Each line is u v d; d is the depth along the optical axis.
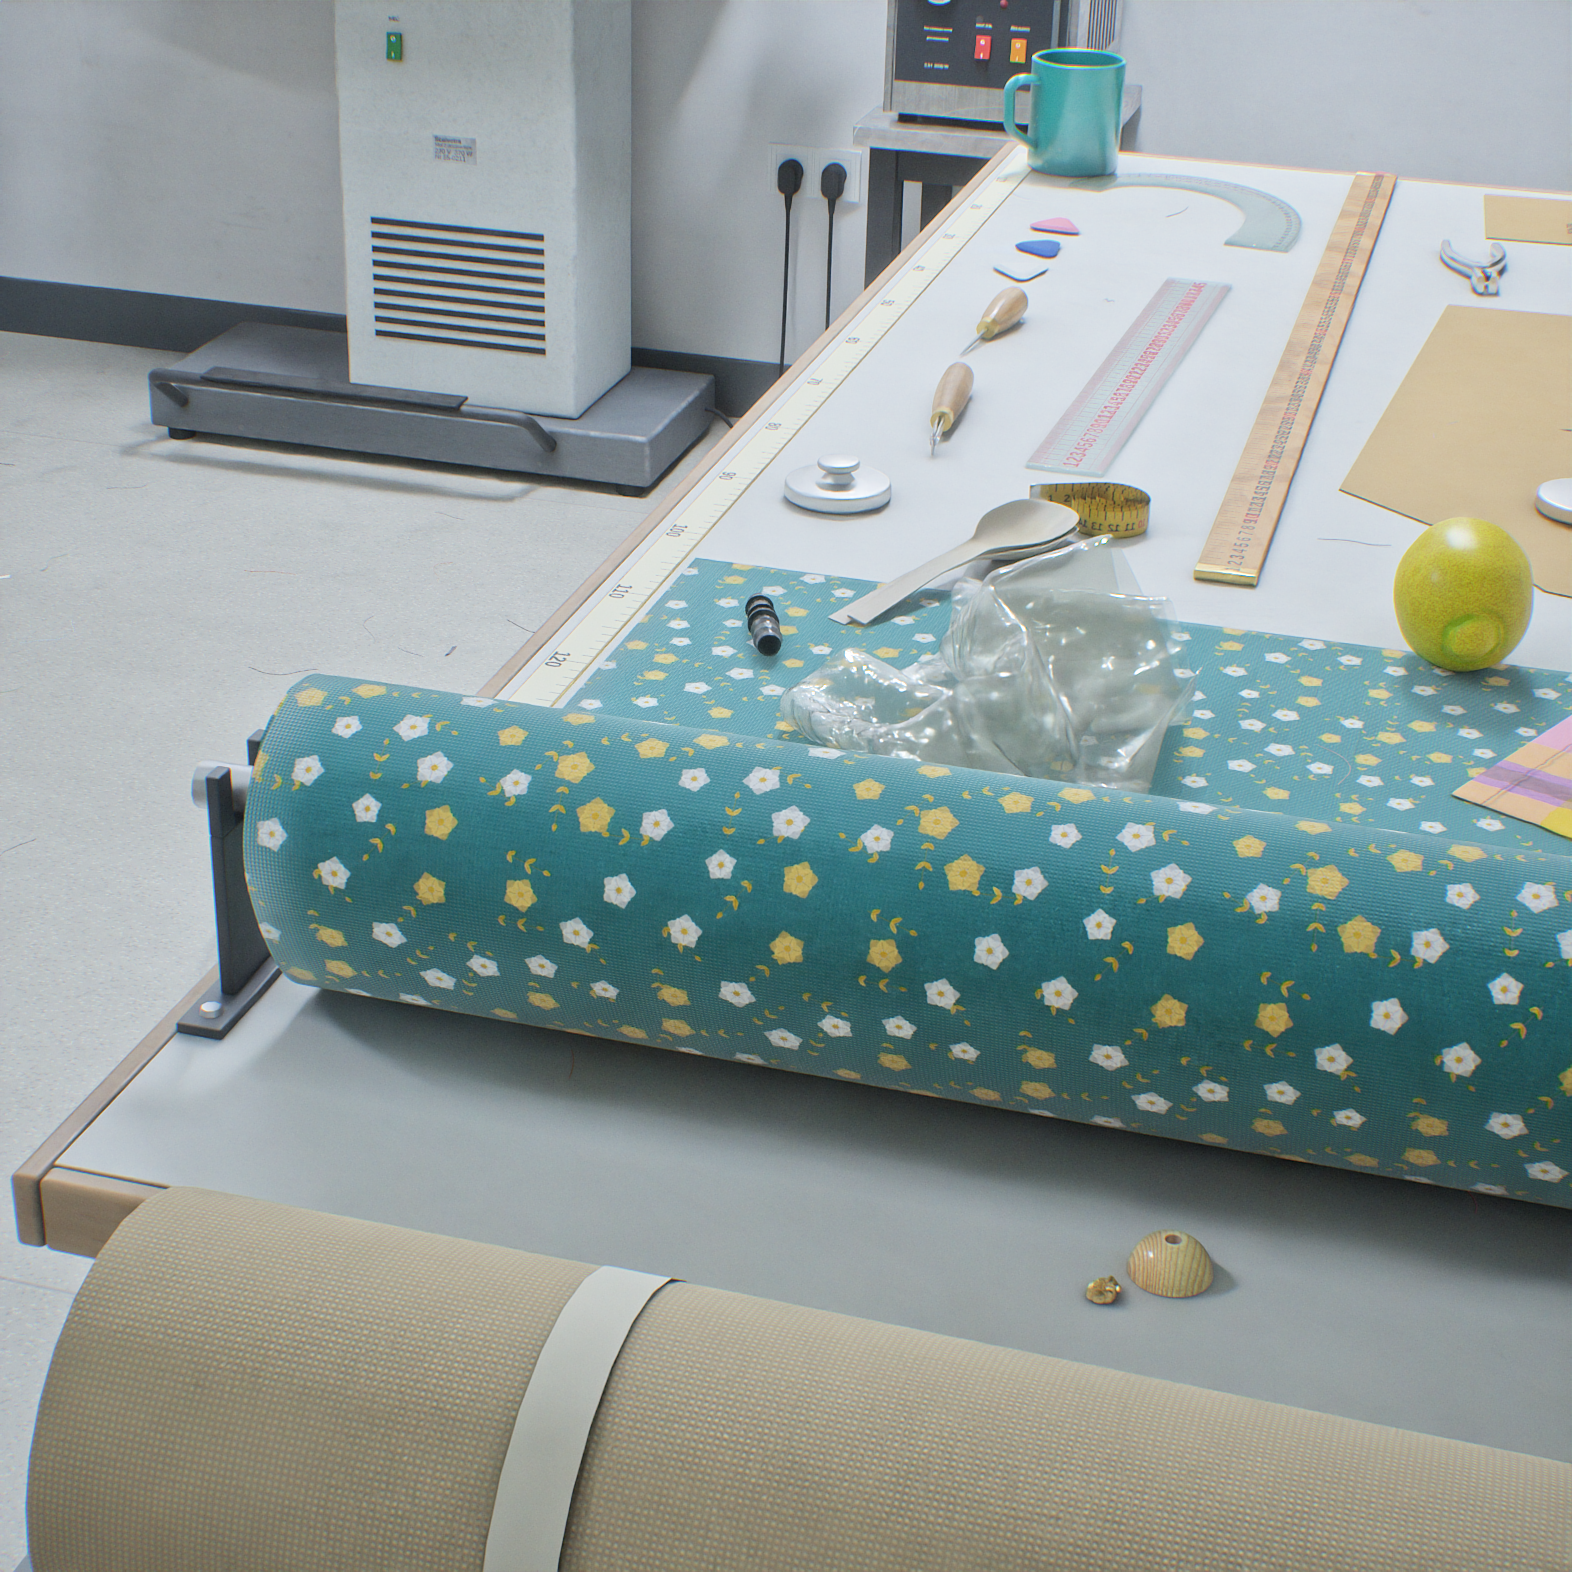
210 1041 1.115
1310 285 2.139
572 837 1.030
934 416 1.795
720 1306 0.853
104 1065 2.773
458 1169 1.038
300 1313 0.844
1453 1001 0.952
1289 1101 0.991
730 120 4.407
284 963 1.109
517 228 4.165
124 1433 0.834
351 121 4.169
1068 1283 0.983
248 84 4.617
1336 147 4.158
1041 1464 0.790
